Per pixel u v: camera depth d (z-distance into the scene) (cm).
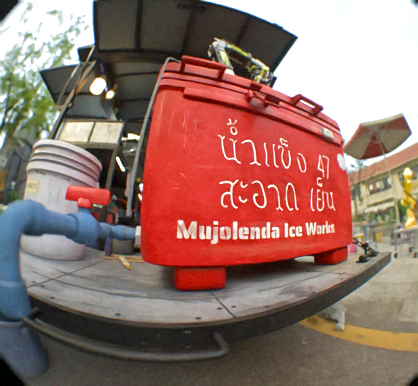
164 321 15.7
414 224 99.4
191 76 37.0
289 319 18.6
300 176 40.8
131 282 29.8
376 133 251.6
